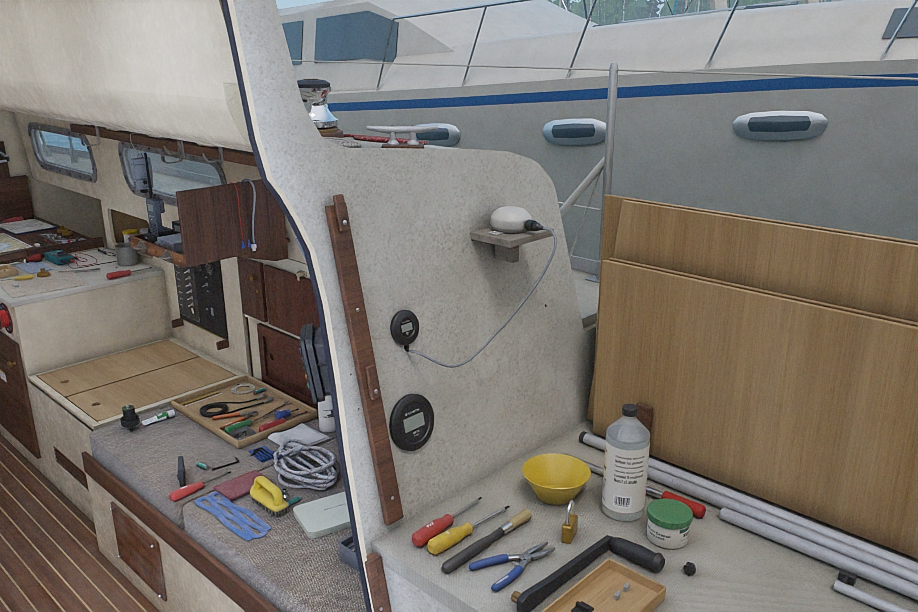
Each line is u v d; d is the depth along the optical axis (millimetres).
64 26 1937
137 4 1652
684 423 1752
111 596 2681
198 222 2502
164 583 2514
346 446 1504
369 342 1510
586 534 1559
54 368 3316
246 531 2211
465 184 1708
